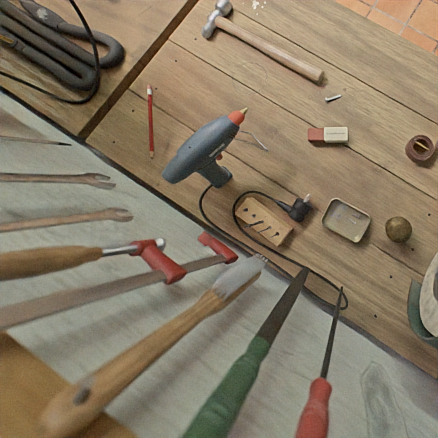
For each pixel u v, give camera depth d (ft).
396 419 1.017
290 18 1.766
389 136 1.617
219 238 1.601
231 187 1.572
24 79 1.707
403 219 1.372
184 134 1.632
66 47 1.658
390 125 1.630
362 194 1.557
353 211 1.531
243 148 1.613
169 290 0.960
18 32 1.679
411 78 1.683
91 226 1.039
